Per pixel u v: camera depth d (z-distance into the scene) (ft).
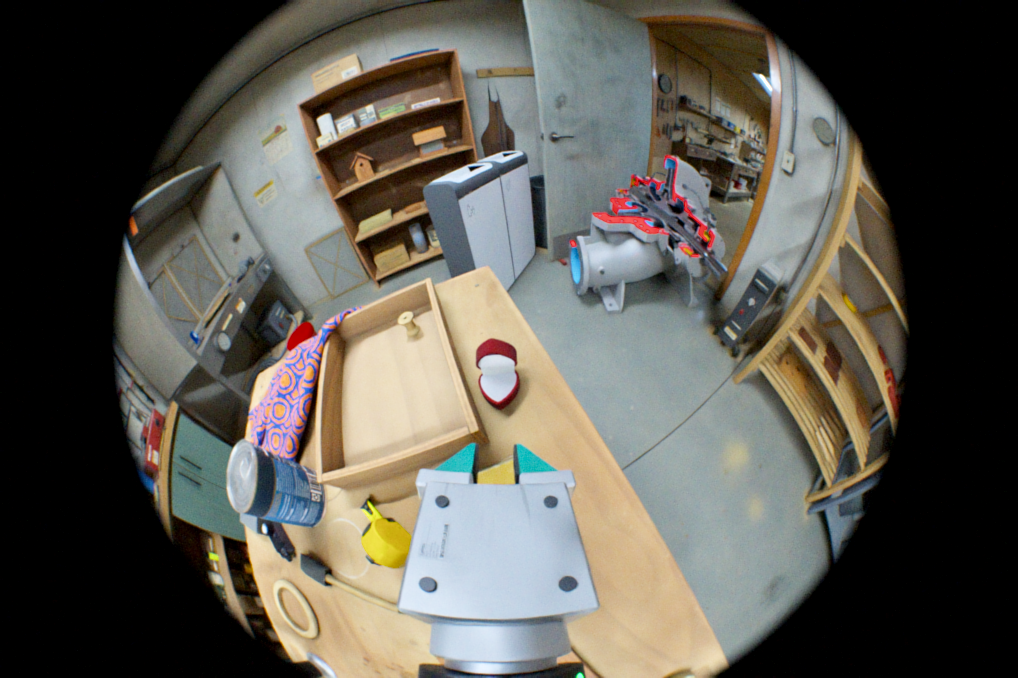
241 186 2.912
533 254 6.353
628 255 3.857
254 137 2.253
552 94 3.054
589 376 3.935
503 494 0.288
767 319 2.993
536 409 0.844
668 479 2.596
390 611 0.357
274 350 4.882
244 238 3.497
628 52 2.305
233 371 3.922
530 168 6.918
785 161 1.406
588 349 4.290
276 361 4.565
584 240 4.285
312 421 0.882
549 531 0.229
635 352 4.094
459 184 3.094
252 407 0.950
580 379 3.924
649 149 4.562
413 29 2.305
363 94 3.324
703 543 1.762
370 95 3.441
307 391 0.853
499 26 2.892
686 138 6.704
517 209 4.812
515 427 0.809
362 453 0.761
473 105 4.796
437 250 6.816
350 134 3.402
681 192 3.111
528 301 5.305
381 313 1.170
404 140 4.839
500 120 5.248
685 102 5.510
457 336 1.121
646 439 3.071
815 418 1.606
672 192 3.288
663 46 3.437
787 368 2.274
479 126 5.349
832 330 1.560
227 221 2.822
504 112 5.233
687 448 2.808
